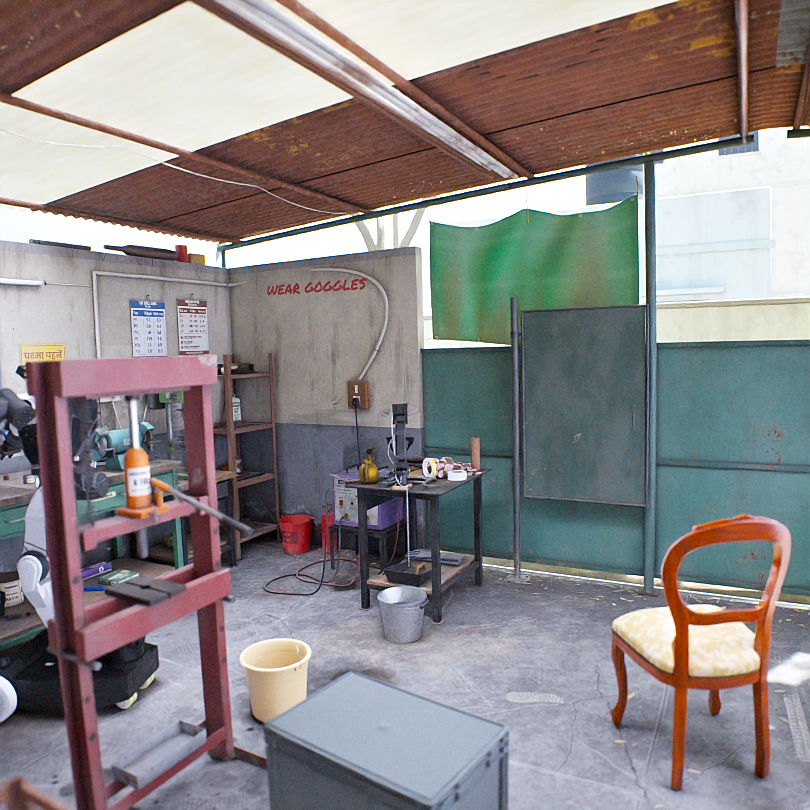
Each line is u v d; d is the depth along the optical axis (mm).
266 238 4959
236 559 4702
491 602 3778
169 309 4670
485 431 4315
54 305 3870
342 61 2029
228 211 4374
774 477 3507
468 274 4371
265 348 5085
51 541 1810
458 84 2662
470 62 2471
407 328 4467
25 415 2472
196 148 3105
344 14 2039
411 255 4403
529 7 2062
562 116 3107
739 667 2049
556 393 3917
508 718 2566
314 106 2749
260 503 5252
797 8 2132
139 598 1960
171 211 4240
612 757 2281
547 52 2411
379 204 4510
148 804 2089
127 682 2638
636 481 3733
